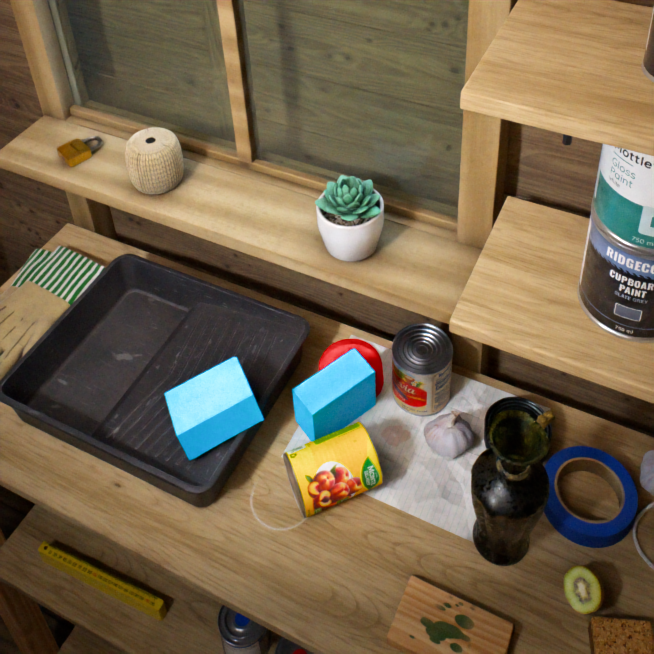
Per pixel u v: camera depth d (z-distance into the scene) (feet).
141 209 3.758
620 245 2.506
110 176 3.924
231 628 4.022
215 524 3.349
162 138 3.772
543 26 2.530
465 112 3.141
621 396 3.779
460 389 3.820
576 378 3.847
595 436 3.612
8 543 4.608
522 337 2.704
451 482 3.460
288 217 3.661
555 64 2.359
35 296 4.246
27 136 4.196
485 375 4.049
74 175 3.938
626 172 2.378
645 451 3.549
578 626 3.007
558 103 2.207
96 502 3.439
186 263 4.765
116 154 4.057
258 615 3.069
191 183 3.865
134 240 4.878
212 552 3.260
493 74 2.327
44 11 4.007
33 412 3.552
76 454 3.617
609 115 2.157
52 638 5.254
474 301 2.831
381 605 3.084
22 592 4.426
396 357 3.633
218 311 4.098
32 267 4.485
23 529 4.669
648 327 2.633
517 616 3.040
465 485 3.448
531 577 3.148
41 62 4.132
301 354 3.943
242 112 3.750
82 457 3.605
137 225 4.783
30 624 5.008
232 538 3.302
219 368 3.566
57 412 3.778
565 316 2.768
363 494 3.432
